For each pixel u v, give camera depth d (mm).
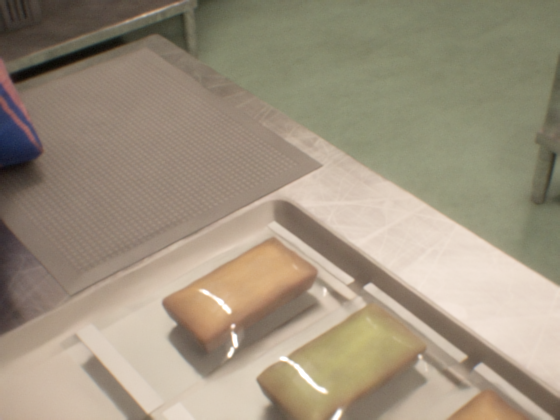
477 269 493
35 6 2095
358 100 2175
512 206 1810
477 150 1980
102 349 432
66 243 520
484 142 2006
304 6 2627
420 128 2062
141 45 729
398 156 1971
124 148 602
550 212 1791
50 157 595
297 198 552
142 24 2159
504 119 2082
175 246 490
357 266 482
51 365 442
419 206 542
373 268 474
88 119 634
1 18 2054
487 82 2227
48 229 532
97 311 464
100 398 424
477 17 2529
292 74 2292
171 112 639
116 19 2134
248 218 514
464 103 2147
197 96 656
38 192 563
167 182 568
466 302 472
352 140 2029
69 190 564
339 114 2124
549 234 1734
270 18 2568
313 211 541
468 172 1912
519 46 2377
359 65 2321
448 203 1825
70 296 484
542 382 404
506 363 415
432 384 425
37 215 543
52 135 618
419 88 2213
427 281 486
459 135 2033
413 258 502
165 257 485
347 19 2547
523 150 1975
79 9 2185
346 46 2411
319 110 2142
